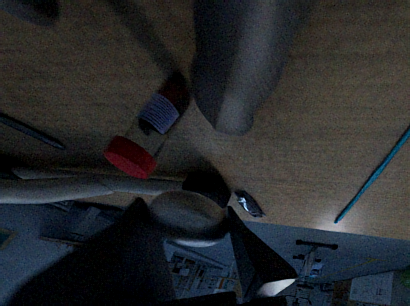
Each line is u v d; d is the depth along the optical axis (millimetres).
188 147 148
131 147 78
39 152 195
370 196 173
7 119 148
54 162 212
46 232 1628
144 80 101
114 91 110
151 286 68
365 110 97
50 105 129
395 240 1381
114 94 112
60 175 206
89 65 98
